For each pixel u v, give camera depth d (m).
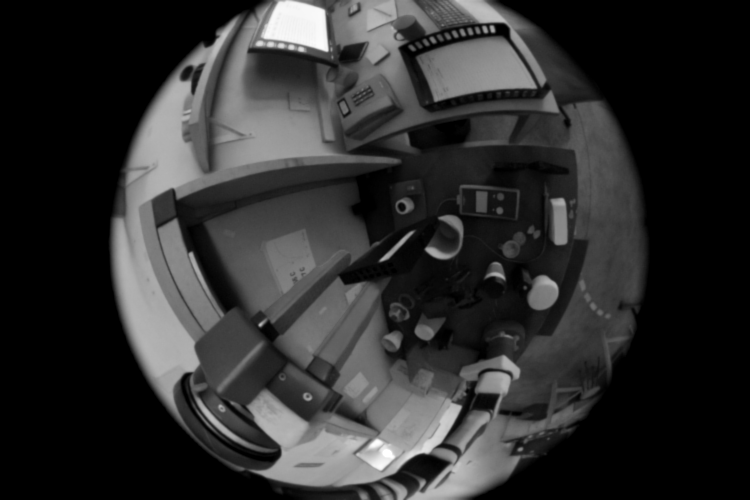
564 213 0.190
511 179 0.281
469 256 0.428
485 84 0.202
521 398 1.038
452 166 0.364
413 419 0.690
